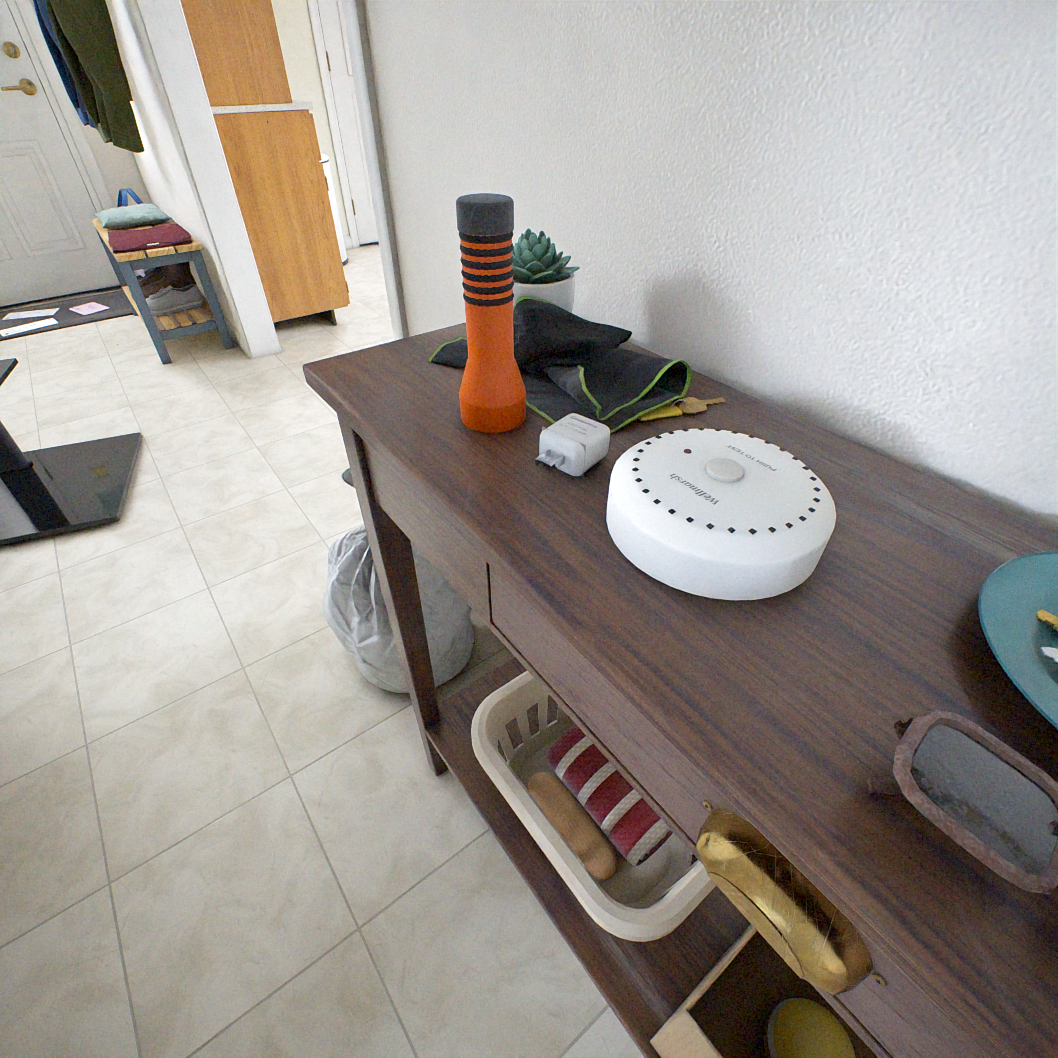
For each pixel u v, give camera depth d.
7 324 2.762
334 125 3.450
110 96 1.879
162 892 0.885
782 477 0.322
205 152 1.988
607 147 0.534
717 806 0.290
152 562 1.468
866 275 0.400
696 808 0.308
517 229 0.689
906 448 0.425
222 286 2.384
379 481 0.555
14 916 0.855
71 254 3.025
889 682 0.264
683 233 0.506
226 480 1.755
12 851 0.927
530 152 0.618
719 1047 0.614
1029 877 0.178
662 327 0.569
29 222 2.855
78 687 1.174
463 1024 0.766
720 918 0.714
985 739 0.209
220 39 1.965
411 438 0.431
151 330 2.322
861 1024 0.266
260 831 0.958
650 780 0.340
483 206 0.341
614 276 0.593
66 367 2.396
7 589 1.390
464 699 0.960
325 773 1.038
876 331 0.410
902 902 0.194
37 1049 0.737
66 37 1.777
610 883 0.741
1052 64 0.287
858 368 0.431
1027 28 0.289
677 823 0.335
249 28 1.996
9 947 0.824
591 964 0.677
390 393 0.488
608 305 0.617
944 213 0.350
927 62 0.327
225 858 0.925
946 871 0.202
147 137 2.438
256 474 1.781
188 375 2.334
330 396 0.495
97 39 1.799
